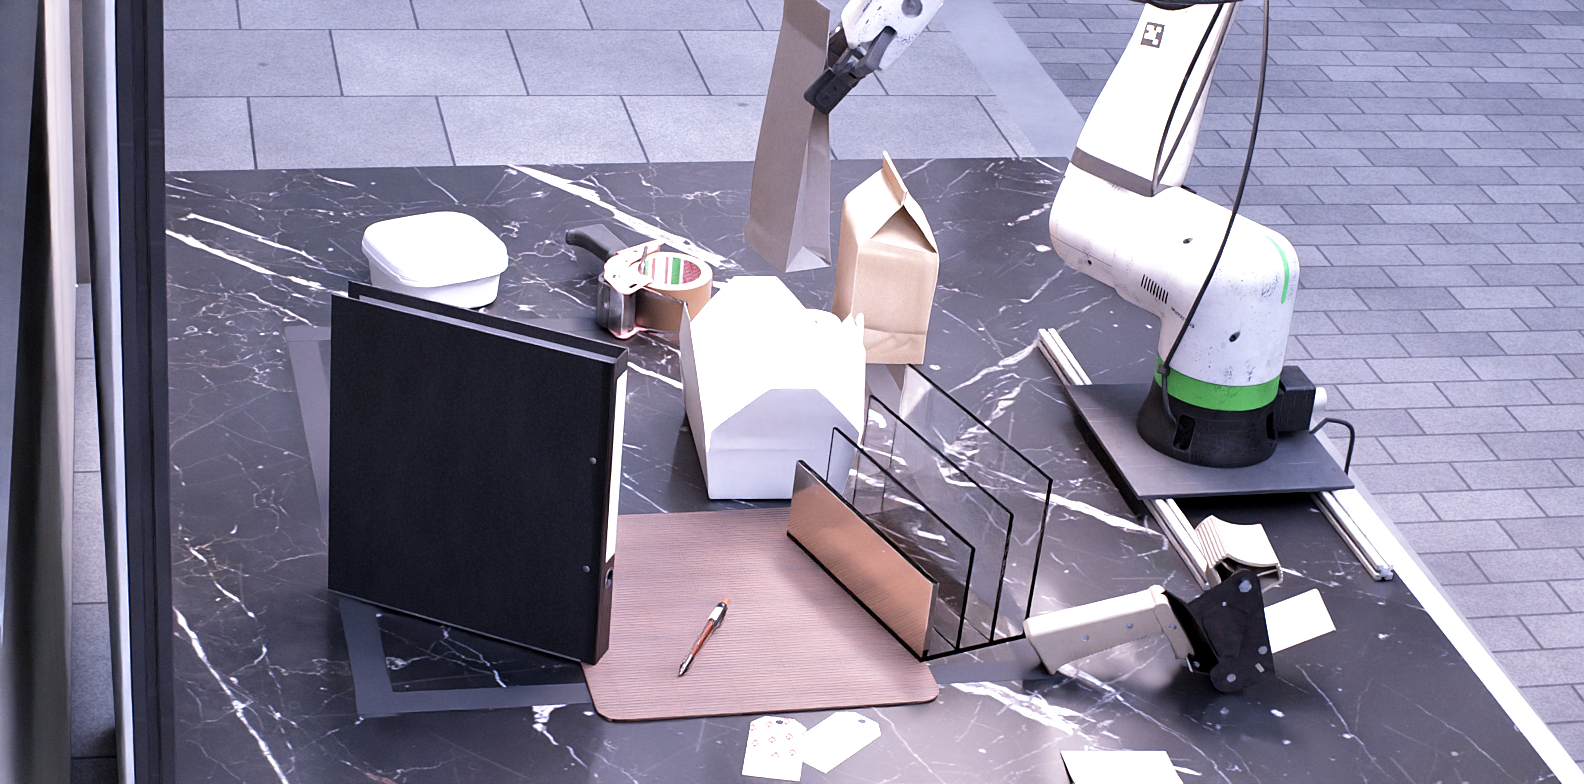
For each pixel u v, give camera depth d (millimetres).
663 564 2845
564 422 2569
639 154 5908
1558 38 7070
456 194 3609
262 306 3284
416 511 2669
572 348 2572
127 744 1996
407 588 2712
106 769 3860
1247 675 2716
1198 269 3005
